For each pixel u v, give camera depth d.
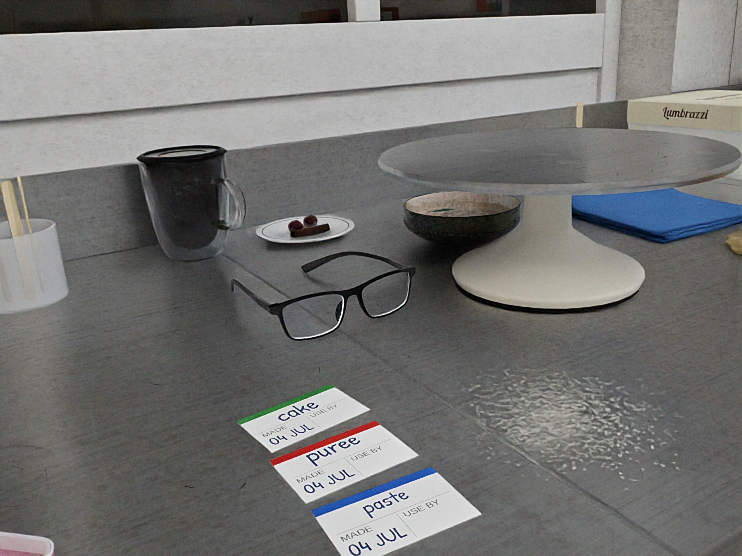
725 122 0.996
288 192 0.899
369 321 0.563
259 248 0.786
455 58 1.157
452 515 0.327
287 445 0.393
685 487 0.340
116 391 0.468
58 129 0.877
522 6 1.412
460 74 1.171
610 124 1.189
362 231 0.834
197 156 0.698
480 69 1.190
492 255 0.621
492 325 0.542
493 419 0.409
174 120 0.950
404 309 0.584
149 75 0.908
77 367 0.508
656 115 1.091
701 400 0.418
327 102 1.065
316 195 0.921
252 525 0.329
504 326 0.539
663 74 1.284
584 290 0.560
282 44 0.993
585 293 0.558
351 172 0.941
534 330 0.529
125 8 0.900
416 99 1.150
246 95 0.984
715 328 0.516
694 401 0.417
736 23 1.330
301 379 0.471
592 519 0.321
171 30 0.908
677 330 0.516
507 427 0.400
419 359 0.491
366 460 0.374
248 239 0.826
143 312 0.609
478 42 1.174
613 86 1.373
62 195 0.756
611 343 0.500
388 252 0.745
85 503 0.352
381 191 0.975
